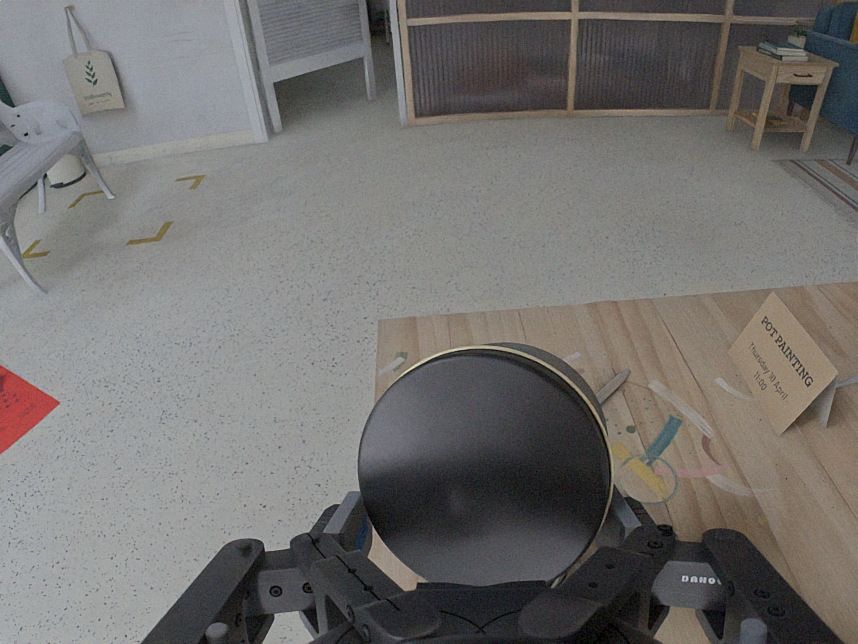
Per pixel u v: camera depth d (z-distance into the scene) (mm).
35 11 2741
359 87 4288
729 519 426
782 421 486
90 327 1951
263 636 127
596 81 3478
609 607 95
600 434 153
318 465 1404
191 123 3297
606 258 2080
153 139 3341
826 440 476
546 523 151
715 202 2407
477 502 158
